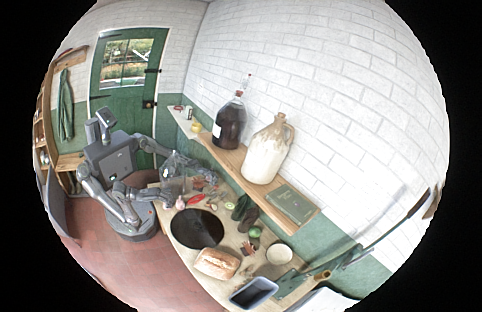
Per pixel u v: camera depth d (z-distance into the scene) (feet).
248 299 1.306
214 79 3.843
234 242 2.452
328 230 1.883
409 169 0.945
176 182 3.428
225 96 3.548
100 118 1.926
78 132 3.503
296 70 2.101
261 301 1.072
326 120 1.886
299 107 2.184
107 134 2.245
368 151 1.456
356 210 1.551
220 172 4.093
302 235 2.274
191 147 5.435
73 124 3.187
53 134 2.337
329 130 1.870
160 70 4.585
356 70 1.398
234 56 3.138
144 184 5.817
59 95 1.842
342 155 1.752
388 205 1.153
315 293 1.262
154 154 6.419
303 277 1.537
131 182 5.608
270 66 2.460
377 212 1.278
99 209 3.664
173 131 6.416
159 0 2.699
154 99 5.200
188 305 1.820
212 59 3.843
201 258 1.804
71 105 2.682
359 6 0.823
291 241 2.465
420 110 0.736
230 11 3.010
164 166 7.085
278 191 2.122
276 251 2.362
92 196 1.718
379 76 1.160
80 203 3.208
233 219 2.948
